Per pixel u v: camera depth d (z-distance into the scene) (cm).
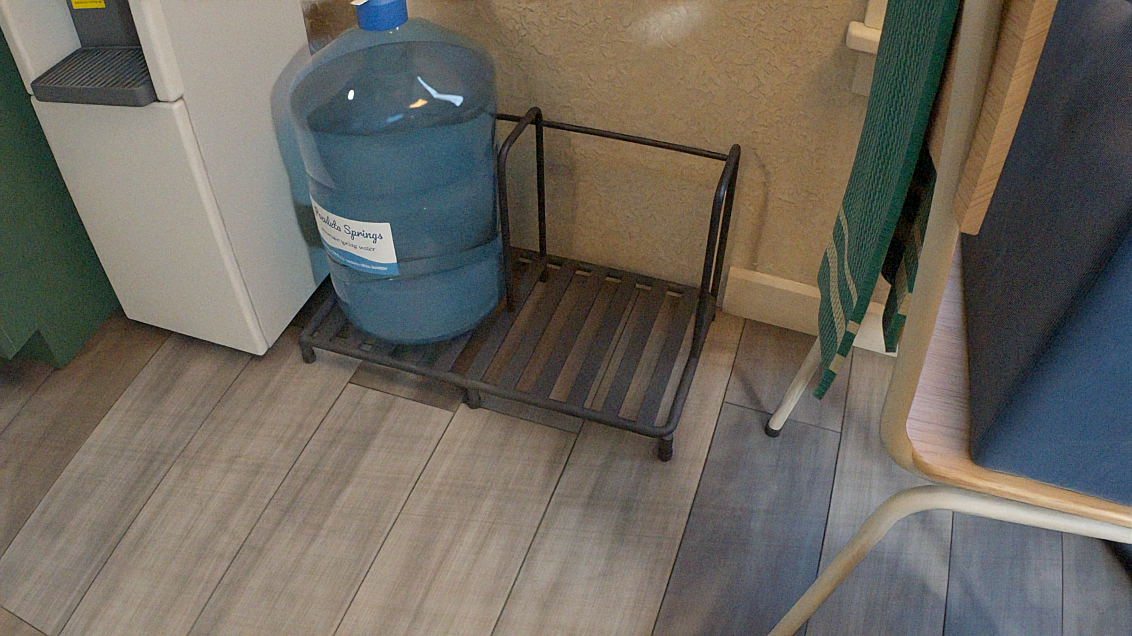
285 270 120.7
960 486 54.4
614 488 107.9
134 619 94.7
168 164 94.8
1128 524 51.3
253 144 103.8
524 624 95.4
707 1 92.5
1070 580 96.3
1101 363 43.8
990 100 34.0
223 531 103.6
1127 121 41.0
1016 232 55.1
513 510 105.8
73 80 89.0
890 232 48.4
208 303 115.3
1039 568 97.8
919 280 44.5
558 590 98.3
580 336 126.1
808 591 70.6
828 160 103.4
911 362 48.8
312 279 128.9
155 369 123.0
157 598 96.8
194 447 112.7
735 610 96.1
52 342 119.6
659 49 100.0
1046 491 52.8
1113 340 42.1
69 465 110.5
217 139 96.3
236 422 115.7
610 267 132.1
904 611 95.0
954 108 35.9
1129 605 93.0
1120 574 96.2
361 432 114.4
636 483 108.3
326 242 106.3
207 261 107.5
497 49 107.9
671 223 121.1
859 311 54.1
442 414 116.4
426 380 120.5
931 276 43.6
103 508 105.6
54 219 112.8
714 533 103.2
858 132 98.6
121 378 121.8
